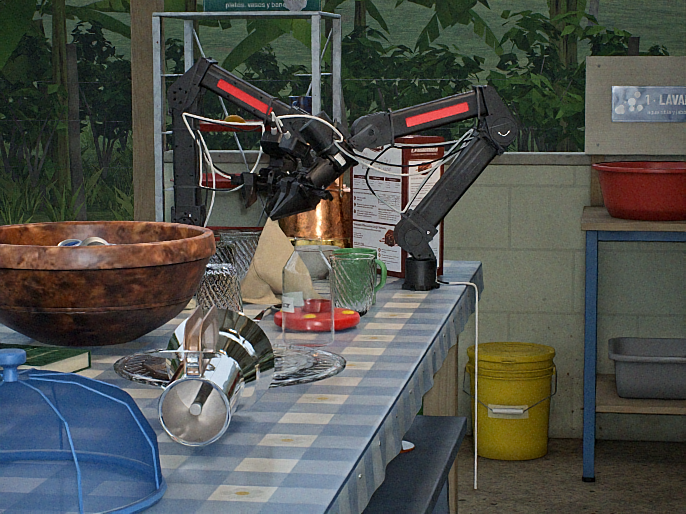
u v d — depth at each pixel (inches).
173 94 130.59
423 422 135.06
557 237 202.88
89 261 94.52
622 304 202.57
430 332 104.92
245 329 78.80
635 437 204.20
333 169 121.88
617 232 180.89
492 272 204.64
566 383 204.78
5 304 97.24
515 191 203.04
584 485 182.81
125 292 96.24
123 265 95.11
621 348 197.36
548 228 202.93
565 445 201.91
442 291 123.69
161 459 71.50
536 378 192.89
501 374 192.62
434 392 139.45
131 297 96.61
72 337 98.31
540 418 194.57
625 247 201.71
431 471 118.87
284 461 71.08
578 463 192.84
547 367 194.29
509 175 202.93
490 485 182.94
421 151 130.13
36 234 108.20
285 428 77.49
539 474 187.75
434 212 123.52
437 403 139.51
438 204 123.48
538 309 204.27
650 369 185.81
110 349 99.05
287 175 128.88
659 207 181.19
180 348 77.37
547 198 202.52
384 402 83.35
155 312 98.55
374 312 113.39
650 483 183.59
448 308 115.14
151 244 96.09
